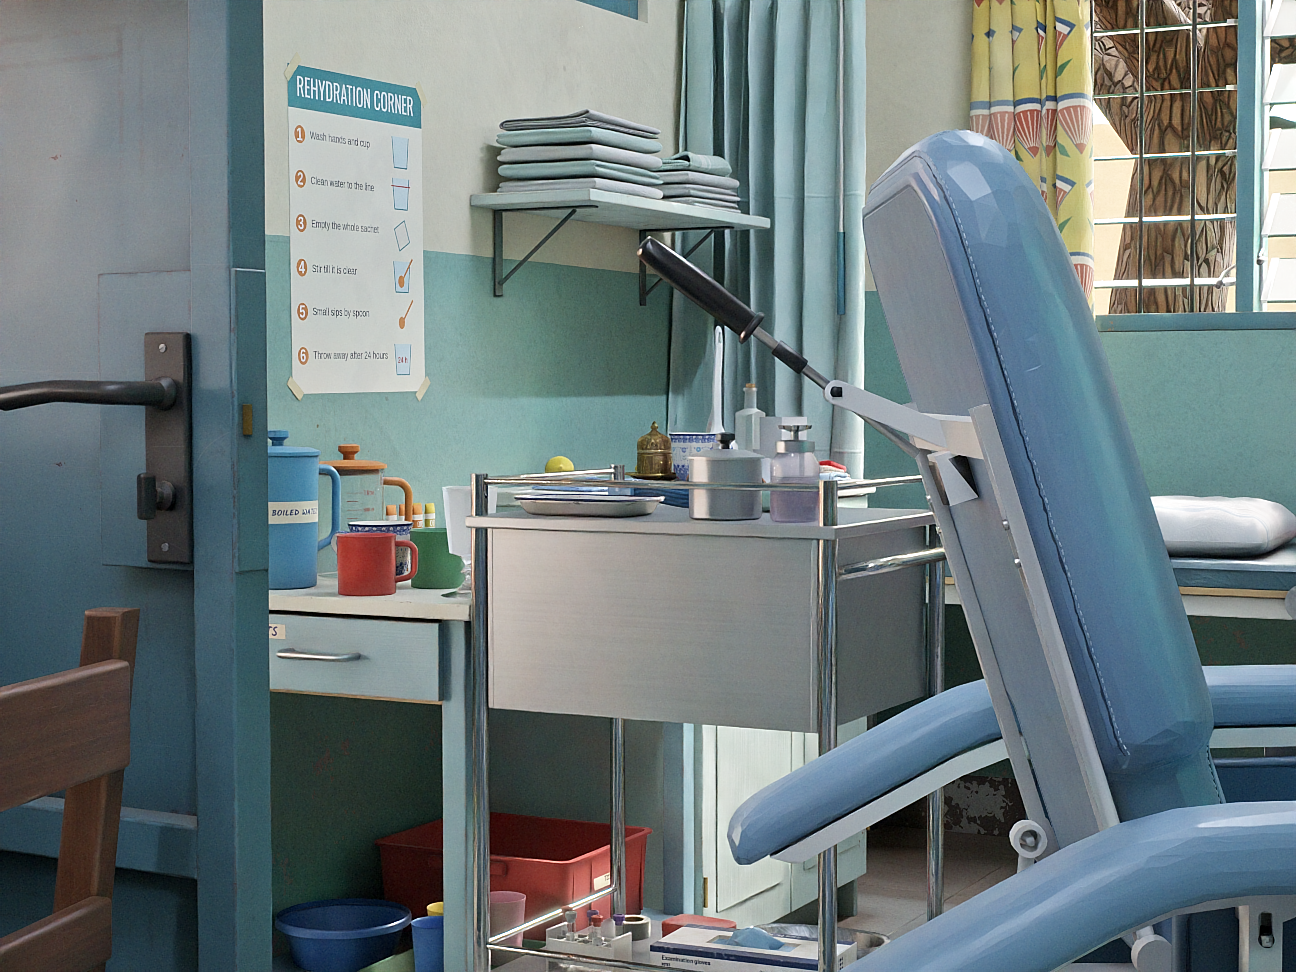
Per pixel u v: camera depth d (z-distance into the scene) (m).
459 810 2.898
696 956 2.724
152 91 1.637
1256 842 1.458
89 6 1.667
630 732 3.617
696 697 2.677
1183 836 1.466
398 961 3.138
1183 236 6.813
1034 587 1.640
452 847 2.905
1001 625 1.942
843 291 4.213
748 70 4.282
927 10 4.965
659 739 3.592
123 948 1.686
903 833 4.996
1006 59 4.752
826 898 2.596
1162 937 1.653
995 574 1.880
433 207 3.629
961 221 1.613
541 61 3.932
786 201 4.282
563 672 2.764
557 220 3.993
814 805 2.166
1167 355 4.738
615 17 4.174
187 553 1.580
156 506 1.584
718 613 2.658
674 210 3.886
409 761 3.596
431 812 3.658
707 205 4.070
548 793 3.696
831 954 2.599
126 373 1.614
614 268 4.189
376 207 3.482
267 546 1.592
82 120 1.675
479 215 3.756
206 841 1.589
